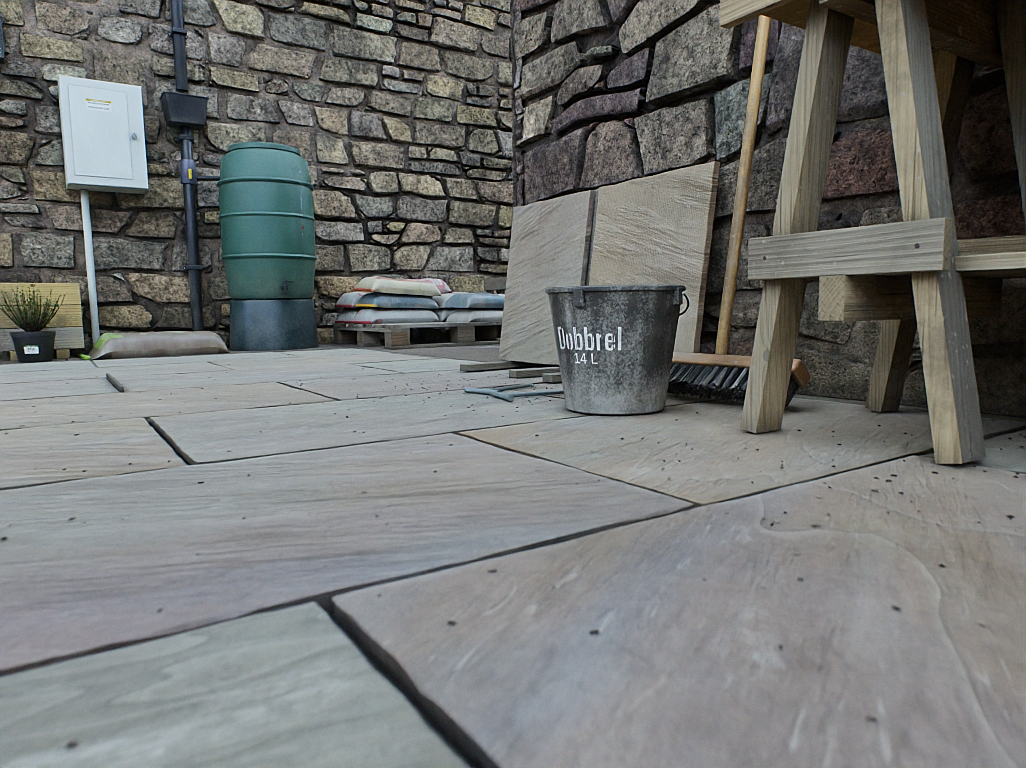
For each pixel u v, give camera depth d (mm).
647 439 1229
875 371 1473
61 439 1318
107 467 1073
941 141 1019
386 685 436
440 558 659
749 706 407
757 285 1903
